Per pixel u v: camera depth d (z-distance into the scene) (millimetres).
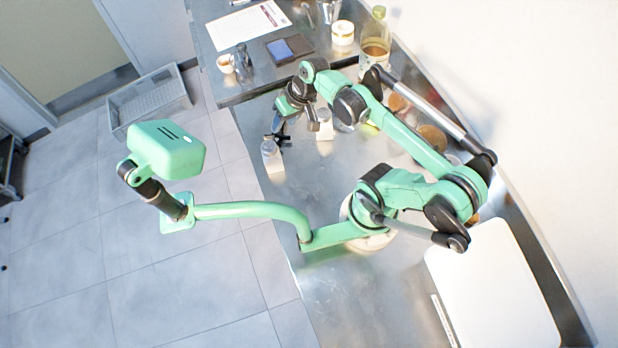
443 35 693
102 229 1751
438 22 689
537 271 611
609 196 400
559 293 550
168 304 1526
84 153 2039
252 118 912
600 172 408
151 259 1645
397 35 899
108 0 1594
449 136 810
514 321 494
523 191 622
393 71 956
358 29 1062
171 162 335
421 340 611
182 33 2032
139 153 351
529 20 441
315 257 717
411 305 648
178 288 1563
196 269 1604
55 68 1875
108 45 1947
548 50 430
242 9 1181
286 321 1455
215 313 1493
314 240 644
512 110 574
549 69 444
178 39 2060
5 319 1501
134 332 1463
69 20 1652
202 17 1185
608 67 334
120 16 1720
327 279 692
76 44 1816
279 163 788
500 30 516
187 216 455
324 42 1041
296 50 1028
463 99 724
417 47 825
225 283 1561
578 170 454
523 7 440
